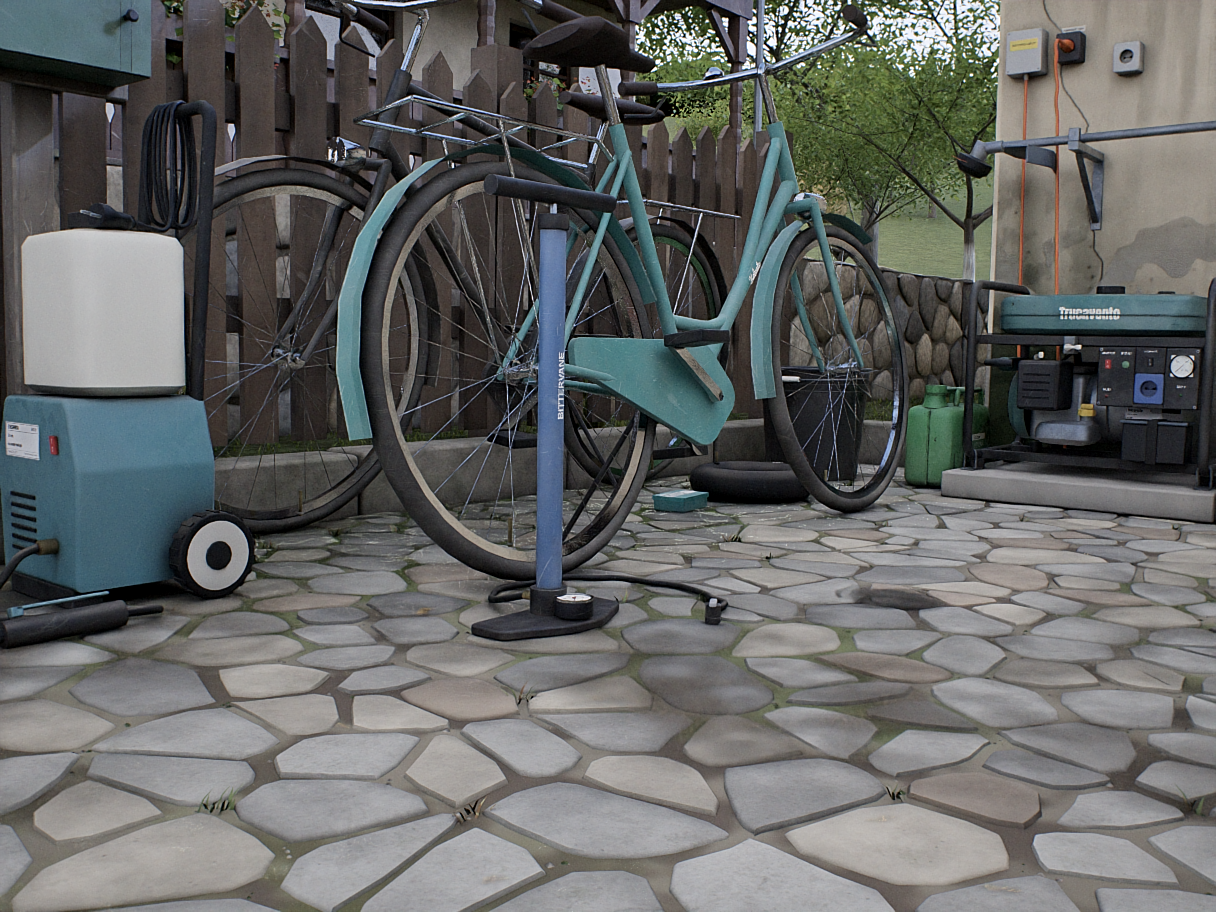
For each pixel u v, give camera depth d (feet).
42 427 5.303
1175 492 8.834
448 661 4.596
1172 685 4.395
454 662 4.583
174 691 4.121
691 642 4.954
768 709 4.098
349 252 8.701
